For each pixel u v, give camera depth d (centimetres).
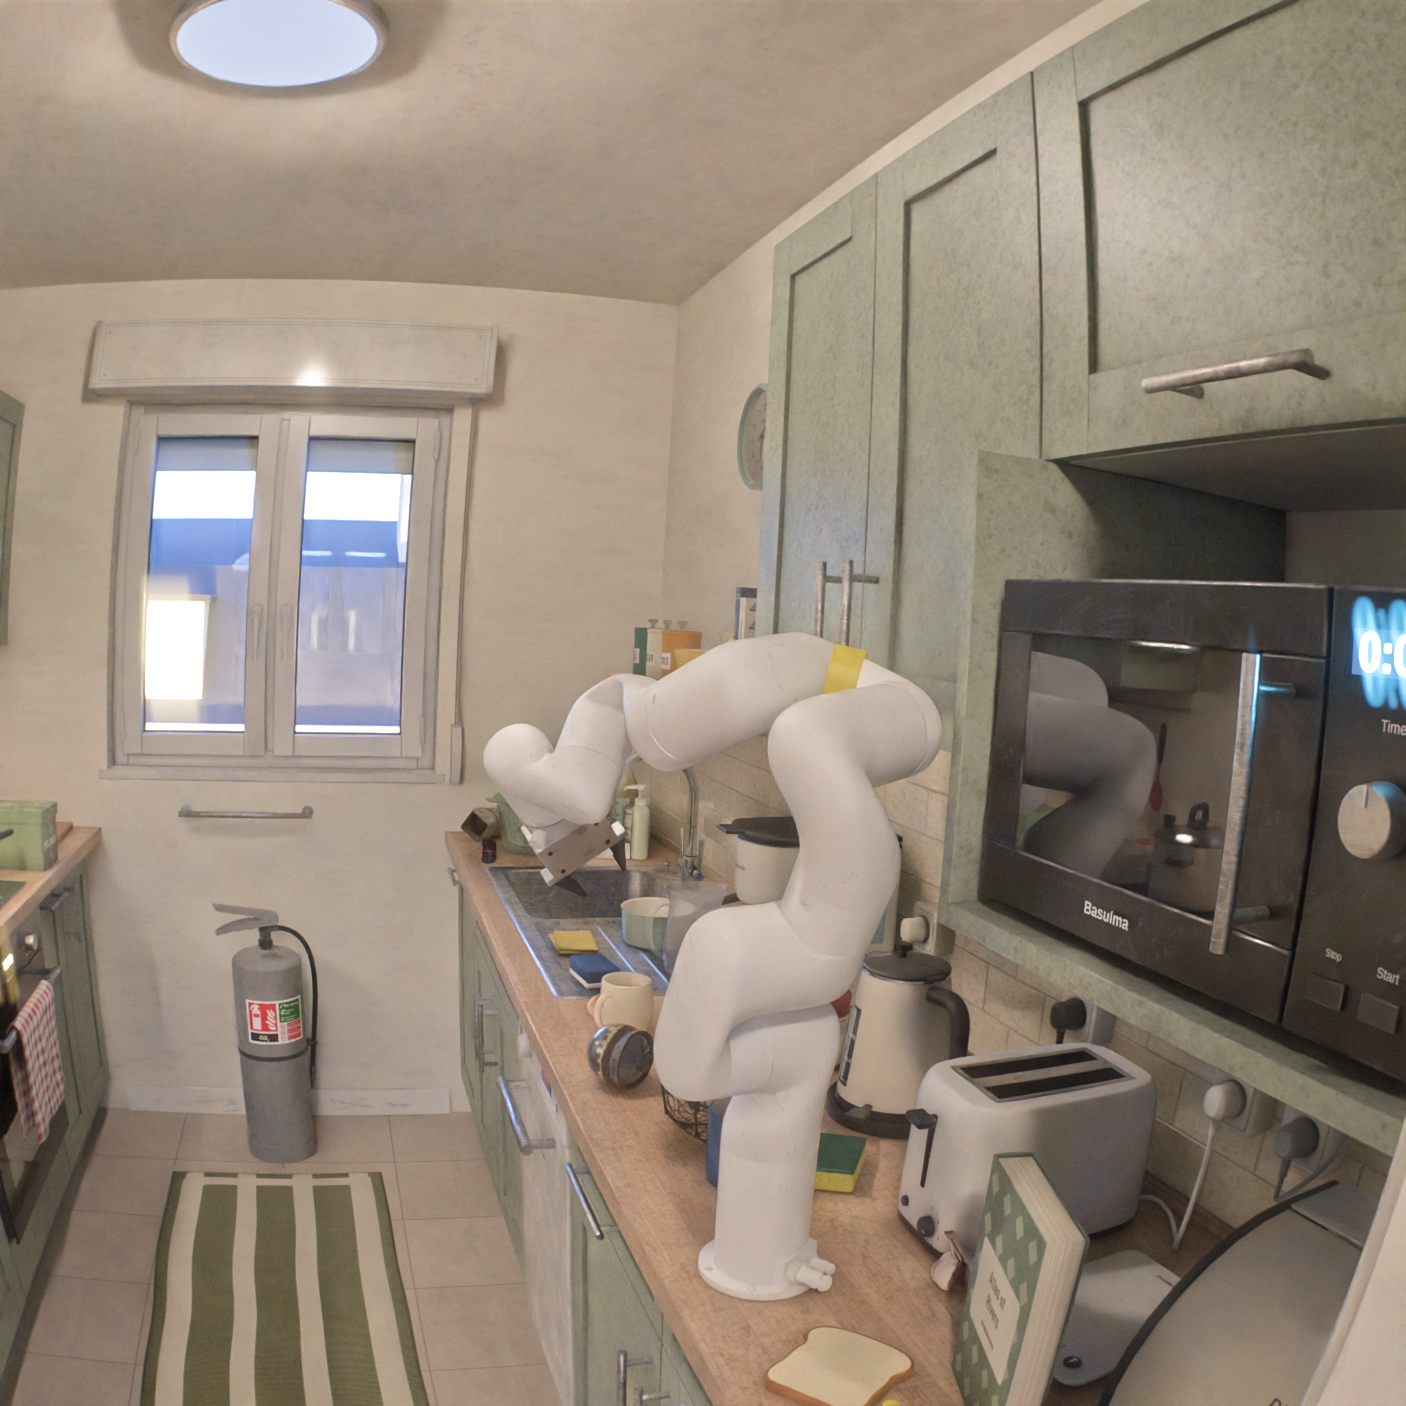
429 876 316.6
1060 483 92.4
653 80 164.9
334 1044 312.8
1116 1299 93.5
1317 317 61.4
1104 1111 105.5
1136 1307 91.6
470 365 288.4
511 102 173.4
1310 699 56.9
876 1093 137.6
